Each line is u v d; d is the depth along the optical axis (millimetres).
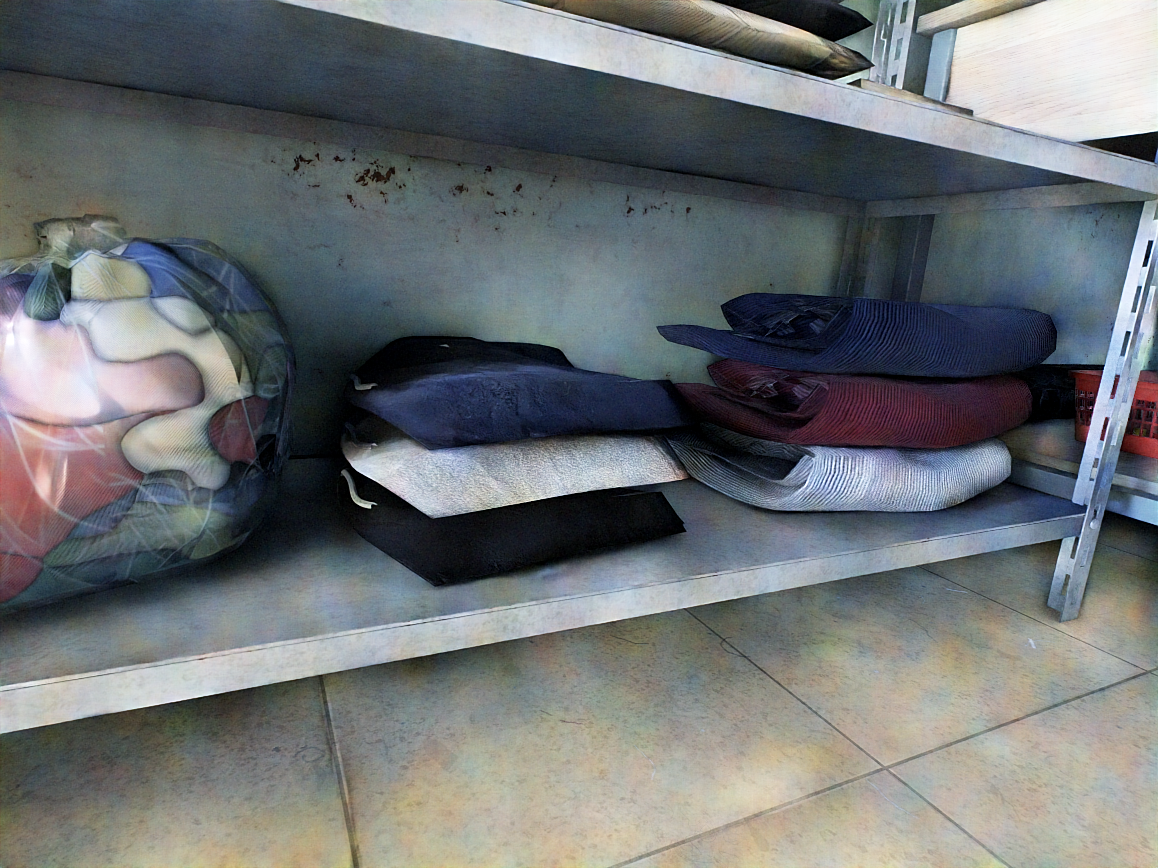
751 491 741
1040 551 1063
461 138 789
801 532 666
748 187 982
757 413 762
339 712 572
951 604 855
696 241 988
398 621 449
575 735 563
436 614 461
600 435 581
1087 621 833
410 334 841
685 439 963
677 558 583
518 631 489
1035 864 463
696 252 992
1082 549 805
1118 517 1269
